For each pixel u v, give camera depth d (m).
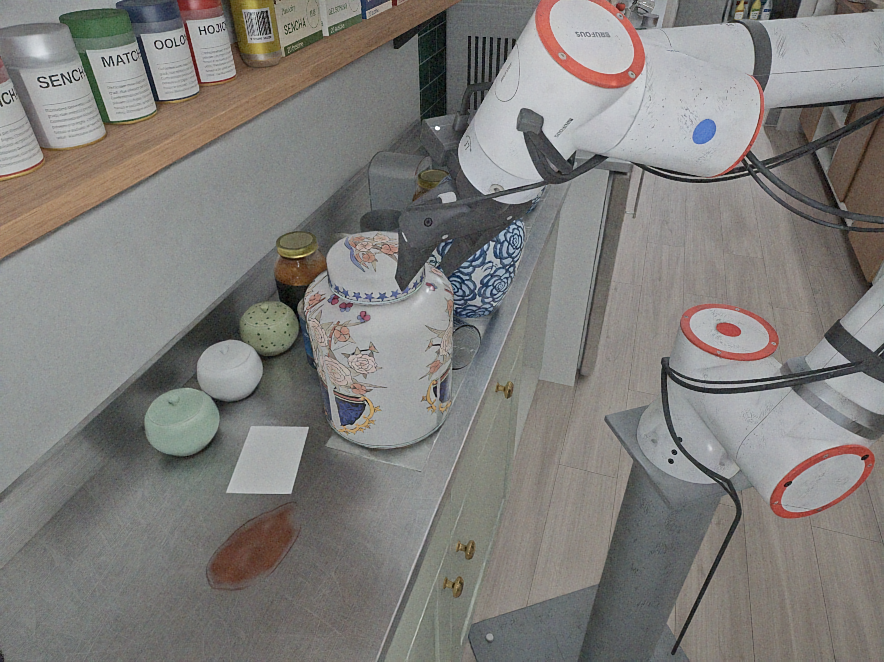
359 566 0.734
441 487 0.827
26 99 0.570
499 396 1.217
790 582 1.656
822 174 3.856
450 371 0.883
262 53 0.833
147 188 0.867
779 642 1.528
